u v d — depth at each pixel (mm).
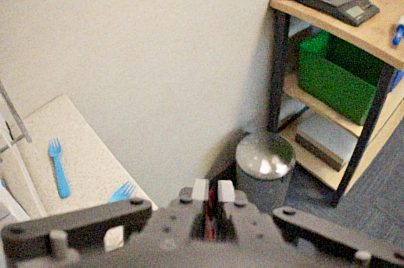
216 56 1076
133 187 543
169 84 1001
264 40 1209
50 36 642
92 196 534
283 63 1275
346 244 85
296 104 1738
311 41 1279
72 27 670
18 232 75
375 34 892
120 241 421
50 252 80
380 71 1242
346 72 1093
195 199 124
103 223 96
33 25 596
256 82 1335
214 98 1200
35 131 659
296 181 1604
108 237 478
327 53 1433
